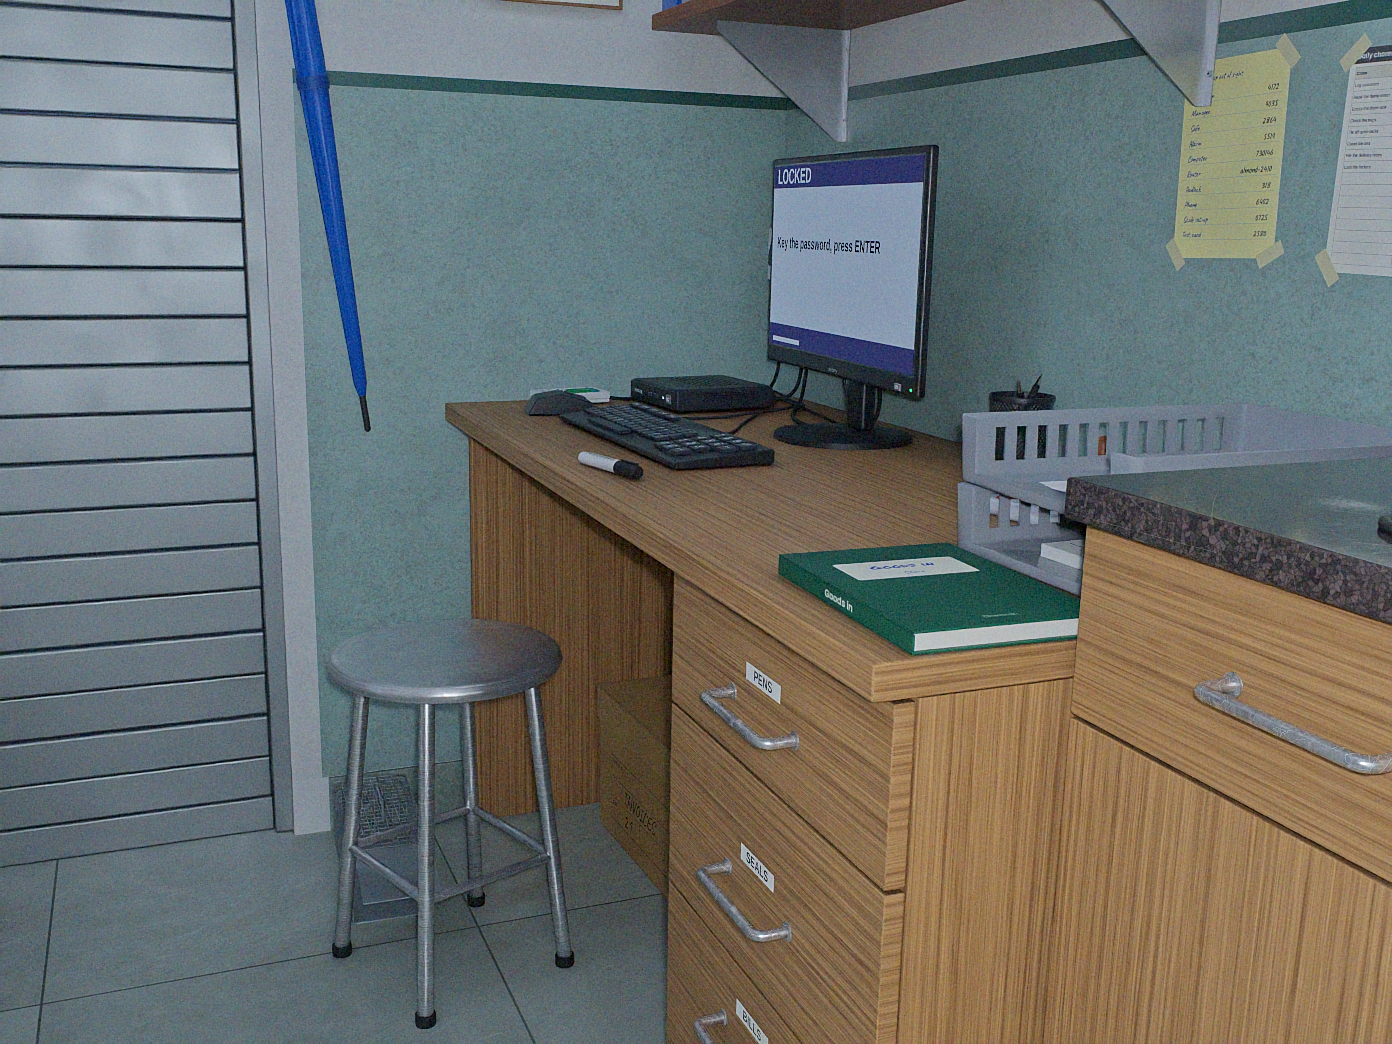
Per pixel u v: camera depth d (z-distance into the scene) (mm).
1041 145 1740
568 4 2206
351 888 1936
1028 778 1025
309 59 2036
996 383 1865
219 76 2081
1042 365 1768
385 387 2237
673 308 2400
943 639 981
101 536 2159
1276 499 892
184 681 2258
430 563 2328
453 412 2190
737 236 2417
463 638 1916
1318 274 1346
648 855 2202
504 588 2338
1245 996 857
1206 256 1484
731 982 1288
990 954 1047
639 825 2230
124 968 1916
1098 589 965
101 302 2084
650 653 2471
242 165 2103
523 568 2344
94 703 2208
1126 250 1604
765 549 1278
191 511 2203
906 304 1708
